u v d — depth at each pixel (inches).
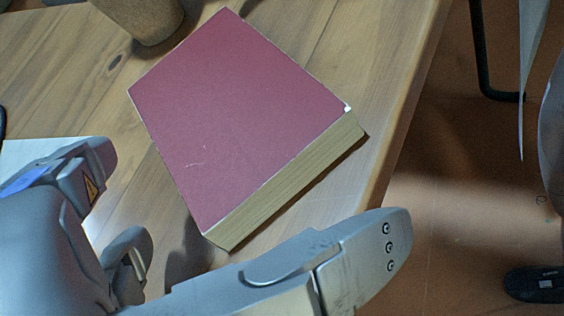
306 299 4.10
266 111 10.16
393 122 9.69
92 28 20.13
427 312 34.73
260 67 11.13
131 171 12.99
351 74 10.97
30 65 21.31
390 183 42.37
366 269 4.81
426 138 43.18
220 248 9.58
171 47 15.80
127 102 15.18
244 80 11.15
